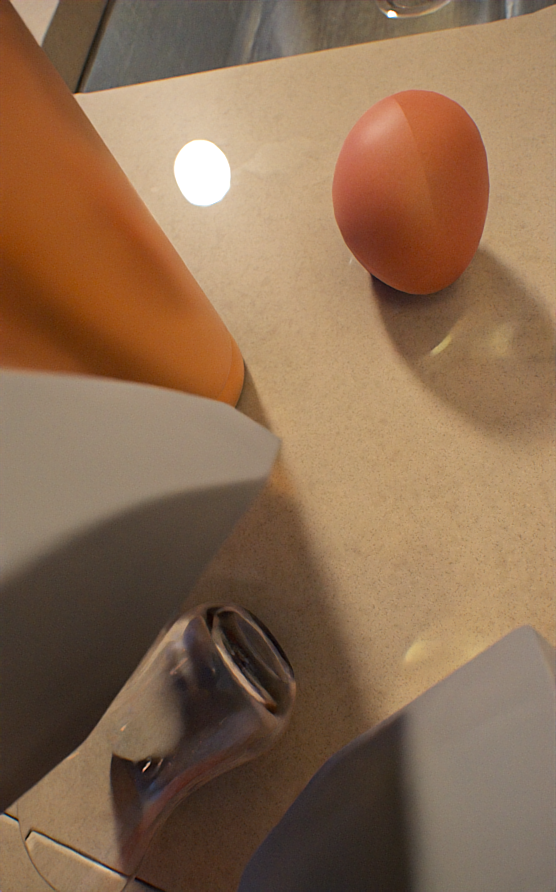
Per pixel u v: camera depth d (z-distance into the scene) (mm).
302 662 160
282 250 207
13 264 81
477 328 172
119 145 260
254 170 225
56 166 79
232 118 239
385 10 552
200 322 143
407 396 173
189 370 145
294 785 151
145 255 109
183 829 157
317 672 158
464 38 209
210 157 236
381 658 153
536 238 174
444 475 162
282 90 234
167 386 141
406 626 153
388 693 150
